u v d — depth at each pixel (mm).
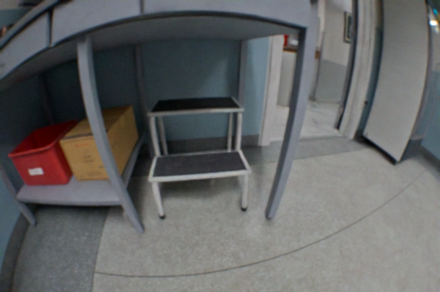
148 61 819
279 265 535
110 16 219
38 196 411
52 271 316
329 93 2743
